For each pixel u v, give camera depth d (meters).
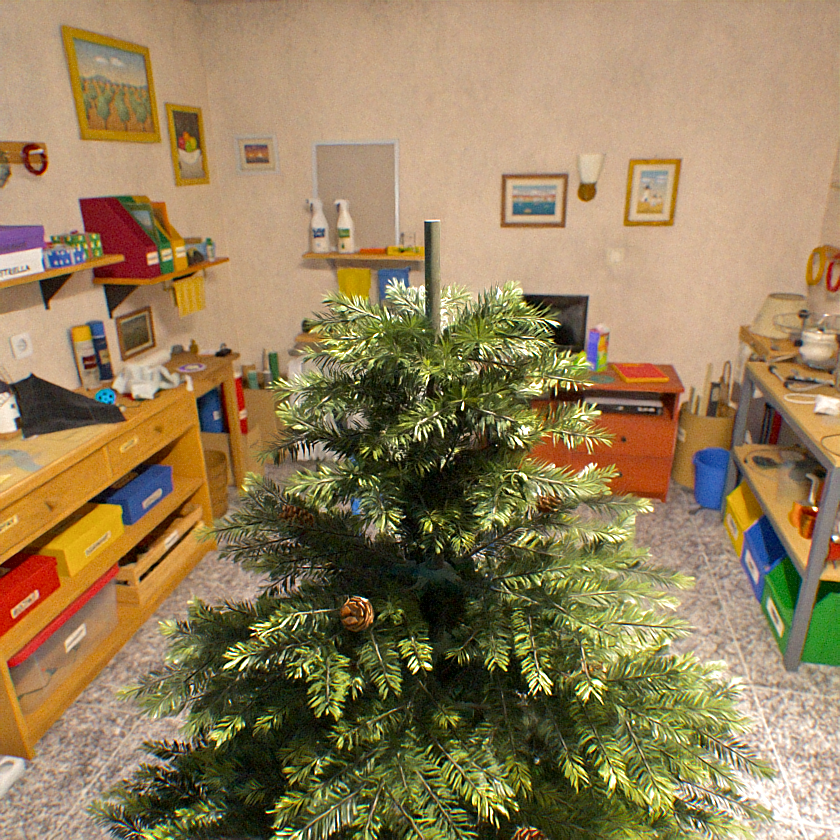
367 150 3.269
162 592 2.444
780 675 2.107
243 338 3.786
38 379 2.082
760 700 2.011
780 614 2.225
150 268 2.526
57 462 1.863
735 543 2.784
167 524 2.785
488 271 3.365
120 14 2.642
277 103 3.274
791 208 2.987
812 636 2.119
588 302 3.119
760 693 2.038
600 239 3.200
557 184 3.135
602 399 3.151
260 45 3.191
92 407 2.158
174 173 3.068
